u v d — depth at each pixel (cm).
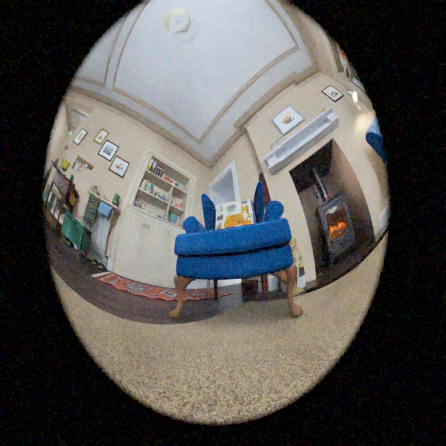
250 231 47.6
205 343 24.0
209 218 123.1
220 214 139.2
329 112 50.6
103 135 104.1
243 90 157.0
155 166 200.3
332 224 71.6
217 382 6.9
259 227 47.5
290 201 103.8
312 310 21.4
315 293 33.2
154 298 66.8
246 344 21.4
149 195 174.5
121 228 113.9
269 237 44.0
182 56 99.9
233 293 127.2
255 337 24.3
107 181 109.6
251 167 194.2
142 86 122.6
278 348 13.5
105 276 49.3
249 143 217.6
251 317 44.3
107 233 91.1
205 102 181.7
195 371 9.9
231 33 66.7
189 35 66.0
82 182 63.3
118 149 135.3
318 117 66.1
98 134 92.7
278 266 40.1
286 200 108.5
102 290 26.4
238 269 44.7
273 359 10.2
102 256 72.2
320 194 90.4
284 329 21.9
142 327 21.1
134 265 112.9
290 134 118.8
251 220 120.2
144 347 11.7
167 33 50.8
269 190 132.5
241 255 47.9
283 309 39.4
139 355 7.7
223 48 93.5
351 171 37.9
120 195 126.7
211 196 294.3
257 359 12.7
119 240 106.0
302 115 101.4
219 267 47.7
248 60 107.5
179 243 57.9
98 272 45.0
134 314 29.0
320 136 72.0
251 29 52.1
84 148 64.0
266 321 34.5
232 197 379.9
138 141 177.3
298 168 110.2
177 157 253.7
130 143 160.3
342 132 42.5
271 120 152.9
